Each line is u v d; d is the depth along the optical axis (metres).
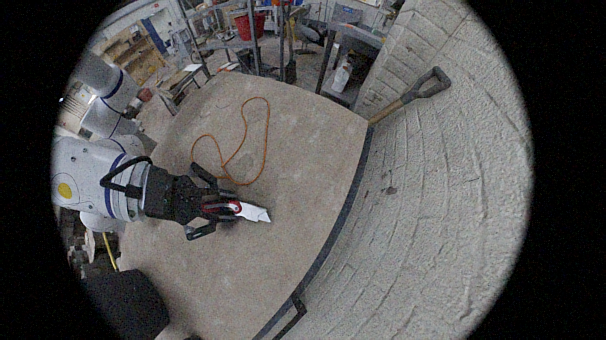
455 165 0.114
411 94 0.262
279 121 0.311
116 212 0.050
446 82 0.120
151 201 0.062
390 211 0.293
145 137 0.437
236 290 0.189
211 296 0.172
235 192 0.257
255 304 0.180
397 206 0.272
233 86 0.350
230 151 0.282
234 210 0.227
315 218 0.251
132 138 0.129
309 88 1.361
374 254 0.254
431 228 0.130
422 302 0.057
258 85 0.351
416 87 0.246
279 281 0.206
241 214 0.233
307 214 0.253
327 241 0.611
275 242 0.233
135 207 0.074
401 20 0.157
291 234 0.240
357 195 0.577
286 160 0.282
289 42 0.810
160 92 0.686
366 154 0.692
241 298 0.182
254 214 0.235
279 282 0.205
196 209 0.165
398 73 0.330
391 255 0.197
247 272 0.208
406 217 0.218
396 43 0.221
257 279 0.204
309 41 1.465
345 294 0.233
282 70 1.195
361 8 1.095
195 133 0.293
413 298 0.076
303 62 1.573
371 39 0.433
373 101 0.556
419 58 0.206
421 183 0.210
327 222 0.250
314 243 0.236
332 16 1.526
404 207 0.241
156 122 1.171
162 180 0.077
